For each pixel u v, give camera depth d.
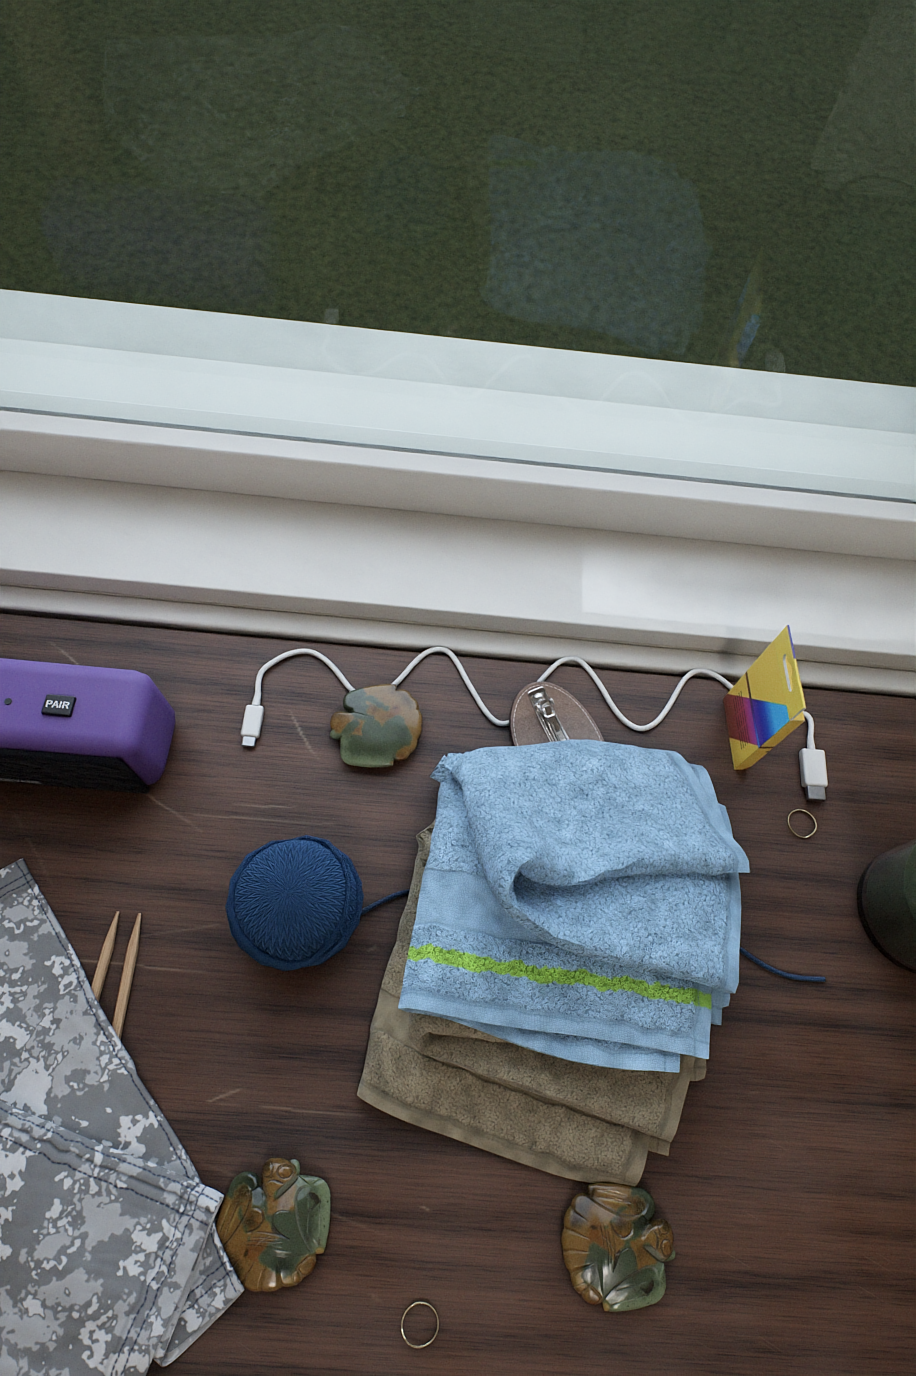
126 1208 0.416
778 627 0.569
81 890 0.487
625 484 0.552
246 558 0.561
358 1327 0.413
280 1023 0.466
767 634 0.566
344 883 0.451
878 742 0.561
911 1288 0.437
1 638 0.547
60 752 0.455
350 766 0.529
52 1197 0.411
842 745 0.559
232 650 0.555
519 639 0.573
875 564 0.595
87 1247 0.406
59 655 0.545
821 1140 0.462
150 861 0.496
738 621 0.568
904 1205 0.452
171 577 0.551
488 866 0.427
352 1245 0.427
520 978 0.436
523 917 0.417
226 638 0.558
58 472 0.571
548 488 0.550
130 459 0.553
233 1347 0.407
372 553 0.569
